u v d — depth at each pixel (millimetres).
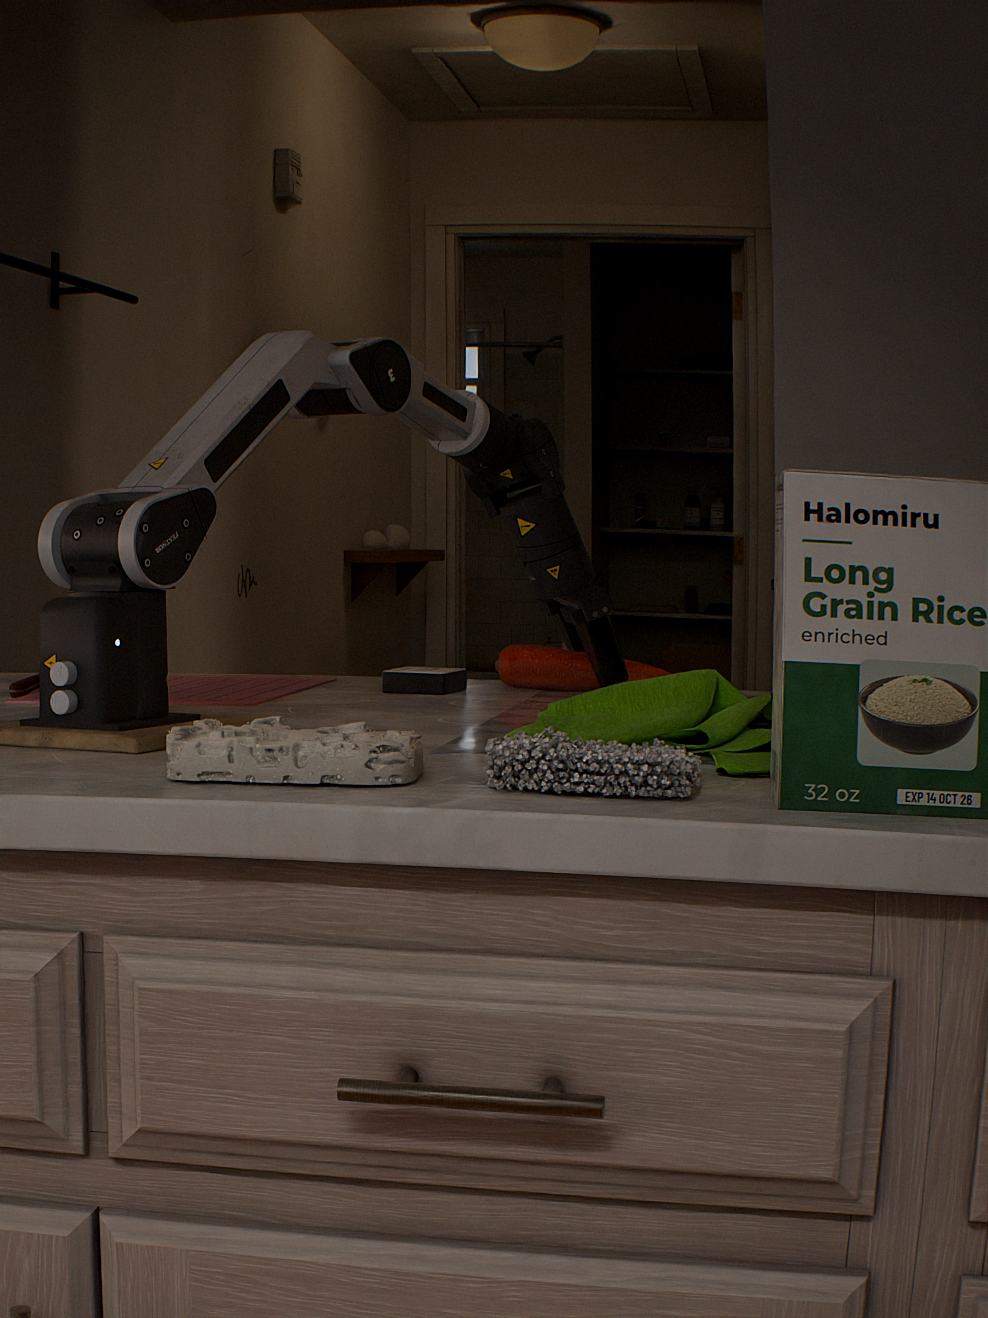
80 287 2961
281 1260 1058
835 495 942
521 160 5603
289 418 4526
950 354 3167
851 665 960
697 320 8470
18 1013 1066
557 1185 1019
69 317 3141
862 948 957
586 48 4356
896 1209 982
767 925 968
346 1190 1061
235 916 1042
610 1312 1015
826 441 3268
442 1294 1038
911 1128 971
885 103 3082
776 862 935
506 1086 1002
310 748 1053
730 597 8741
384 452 5548
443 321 5776
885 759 969
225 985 1032
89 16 3077
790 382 3259
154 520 1244
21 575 3046
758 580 5713
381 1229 1061
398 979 1012
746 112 5276
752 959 974
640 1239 1024
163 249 3566
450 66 4900
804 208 3173
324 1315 1059
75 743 1241
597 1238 1030
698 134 5438
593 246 7921
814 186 3158
